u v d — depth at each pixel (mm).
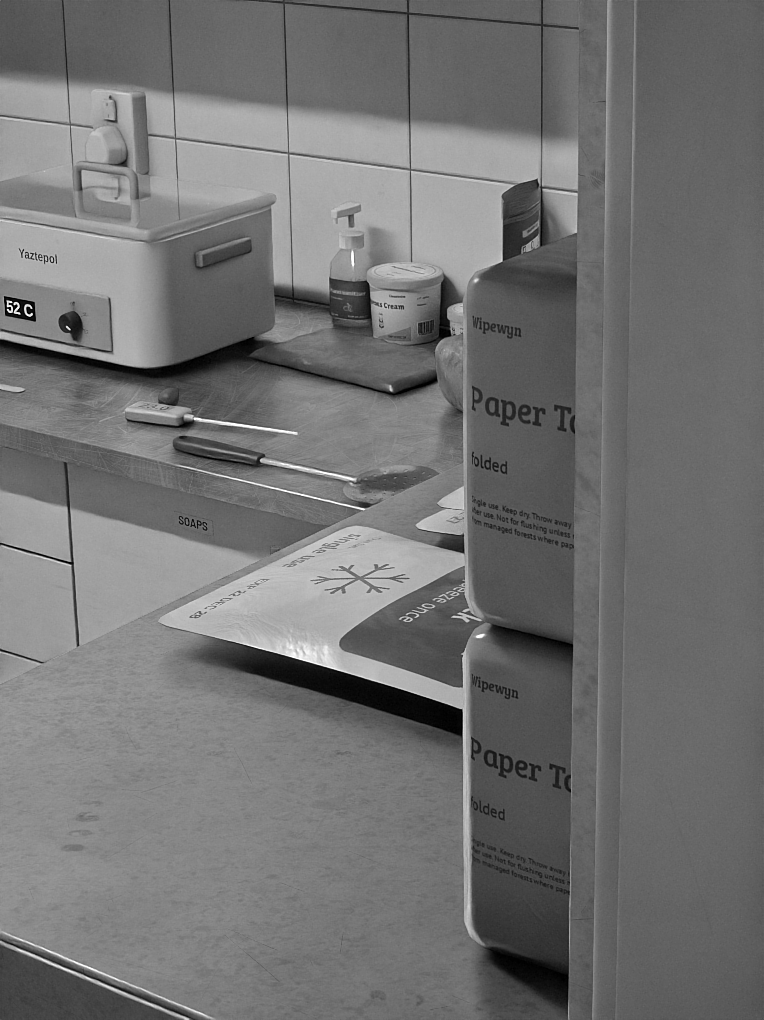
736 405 454
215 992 719
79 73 3376
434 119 3027
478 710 703
